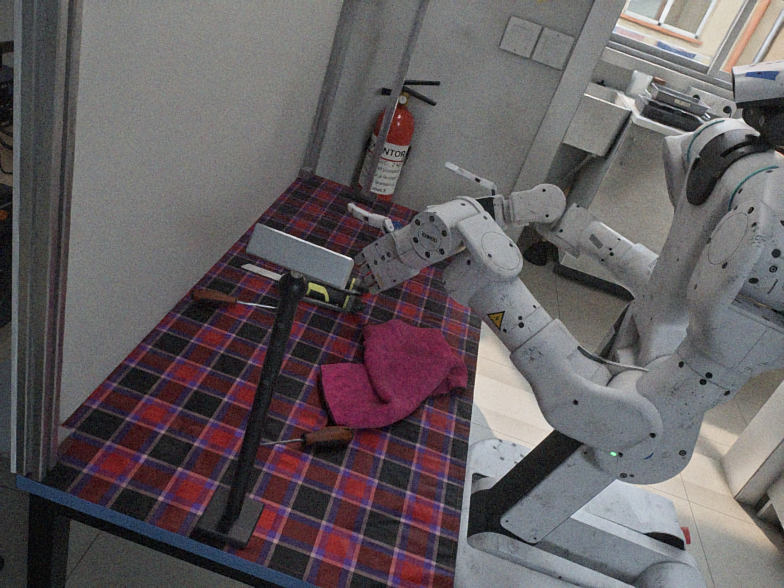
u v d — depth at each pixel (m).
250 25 0.938
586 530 1.398
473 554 1.242
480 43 1.715
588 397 0.844
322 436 0.878
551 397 0.877
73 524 1.459
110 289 0.793
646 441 0.819
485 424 2.185
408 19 1.719
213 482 0.790
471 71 1.752
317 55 1.385
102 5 0.571
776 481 2.172
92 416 0.819
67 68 0.509
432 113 1.822
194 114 0.854
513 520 1.266
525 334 0.897
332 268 0.560
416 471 0.906
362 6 1.724
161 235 0.891
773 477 2.173
